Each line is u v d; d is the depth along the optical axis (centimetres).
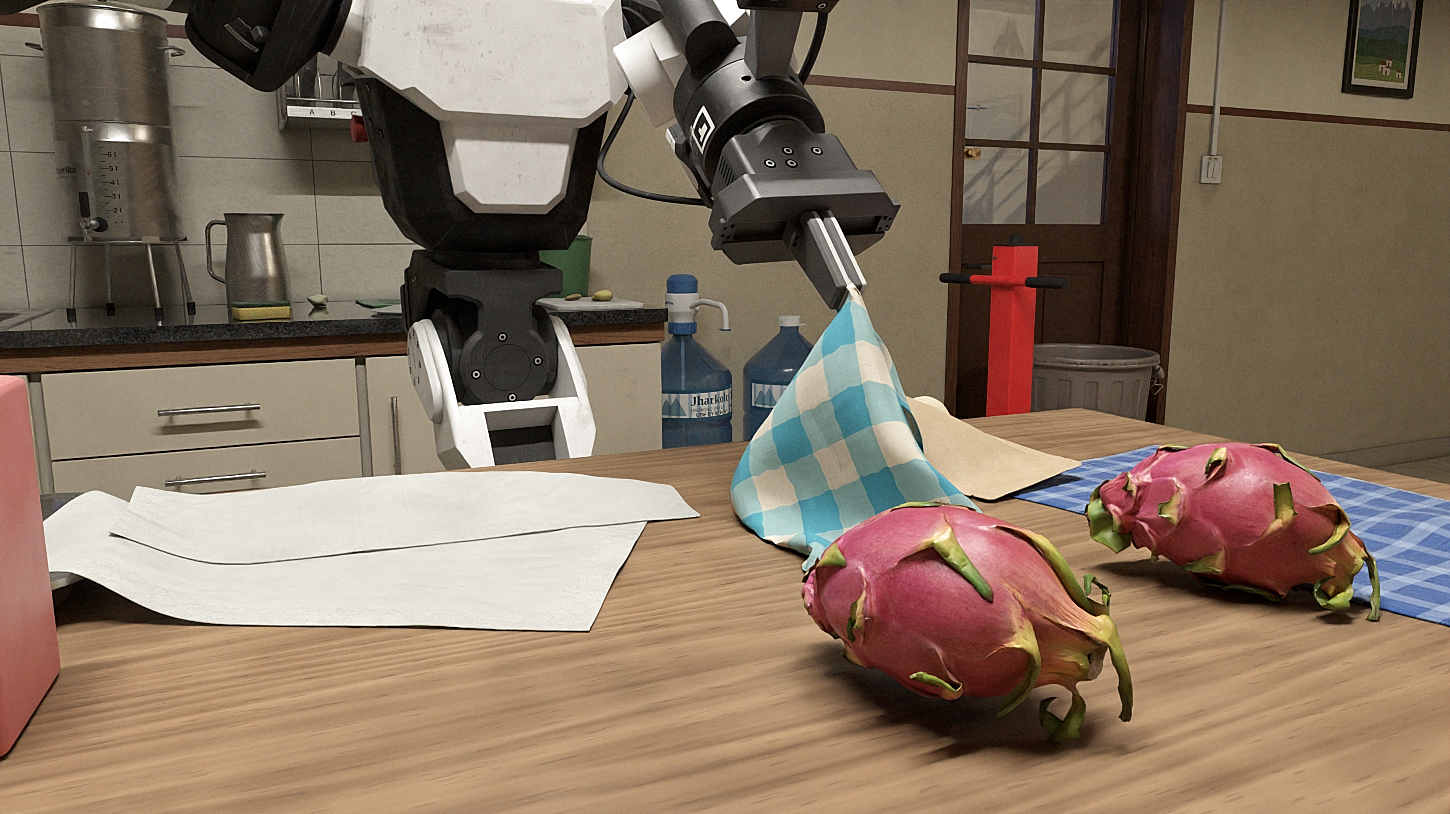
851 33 300.2
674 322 269.3
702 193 98.6
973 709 38.6
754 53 64.4
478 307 109.9
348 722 37.6
